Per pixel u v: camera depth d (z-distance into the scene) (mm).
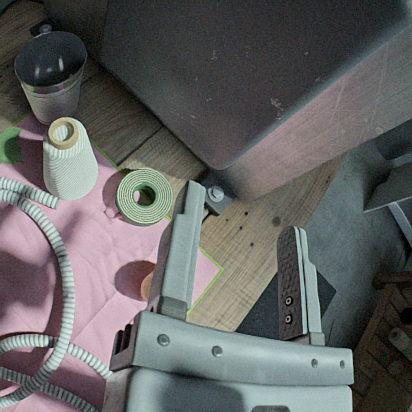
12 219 275
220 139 226
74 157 229
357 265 1655
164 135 372
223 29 147
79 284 291
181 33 167
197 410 82
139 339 89
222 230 372
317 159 247
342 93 185
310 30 118
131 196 315
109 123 347
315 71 134
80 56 259
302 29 120
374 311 1476
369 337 1354
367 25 98
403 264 1859
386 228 1849
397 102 160
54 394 234
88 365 271
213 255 360
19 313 255
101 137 339
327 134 221
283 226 409
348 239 1668
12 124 295
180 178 367
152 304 117
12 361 236
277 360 109
